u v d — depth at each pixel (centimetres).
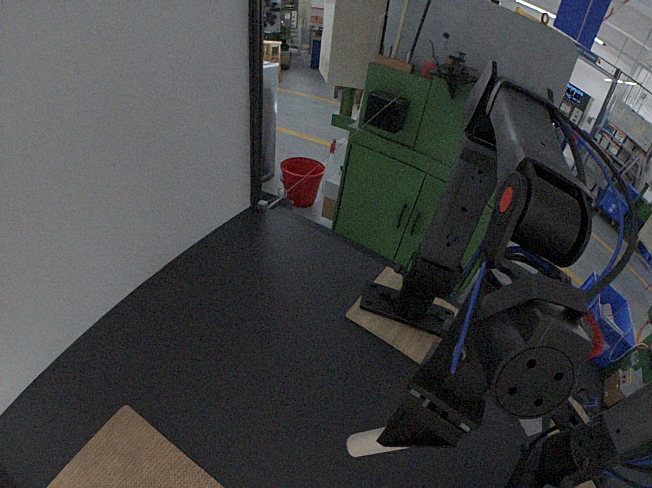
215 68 40.8
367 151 133.4
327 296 62.8
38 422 52.2
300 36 471.8
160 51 32.1
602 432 25.4
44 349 54.0
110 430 51.3
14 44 17.6
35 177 33.9
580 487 44.9
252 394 54.1
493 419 52.0
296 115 305.3
